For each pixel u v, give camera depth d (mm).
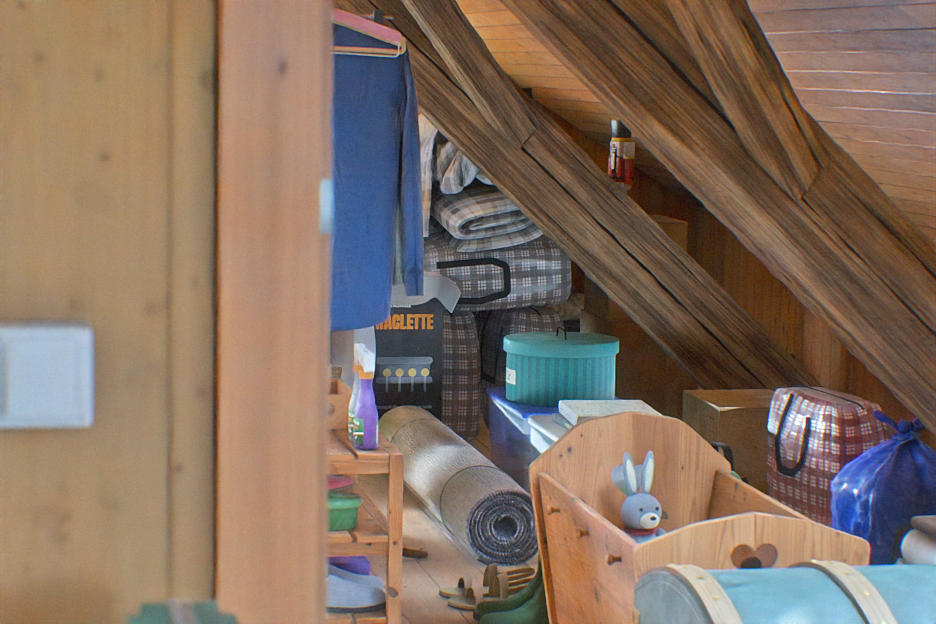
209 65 1780
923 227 7933
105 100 1768
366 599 5518
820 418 6898
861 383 9163
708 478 5237
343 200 5745
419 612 5964
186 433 1807
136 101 1773
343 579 5560
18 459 1785
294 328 1798
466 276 8481
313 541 1819
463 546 6787
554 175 8191
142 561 1812
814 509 6901
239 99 1771
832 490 6817
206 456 1812
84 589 1805
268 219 1785
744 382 8413
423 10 7537
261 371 1797
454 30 7671
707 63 4965
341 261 5757
